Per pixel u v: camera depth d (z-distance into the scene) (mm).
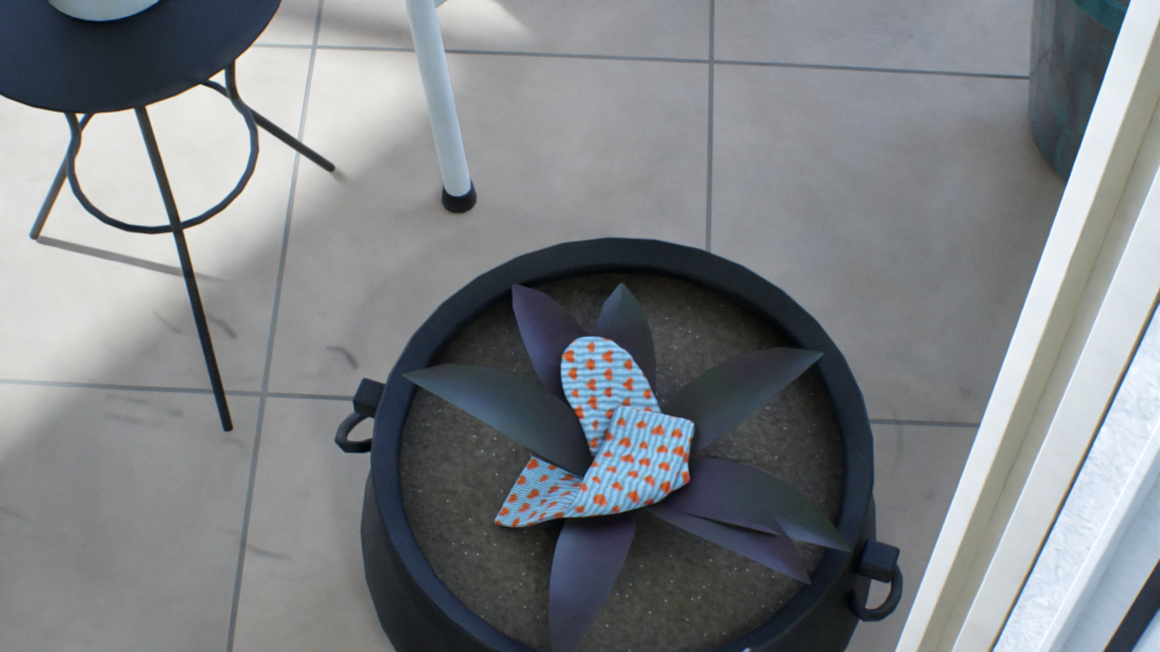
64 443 1836
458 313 1573
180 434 1841
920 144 2009
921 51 2069
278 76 2051
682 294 1621
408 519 1491
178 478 1818
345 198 1974
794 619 1436
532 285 1598
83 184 1983
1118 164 820
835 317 1906
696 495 1489
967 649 1194
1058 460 980
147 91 1480
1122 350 880
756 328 1605
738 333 1602
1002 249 1946
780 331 1577
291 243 1948
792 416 1564
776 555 1438
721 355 1591
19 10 1521
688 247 1596
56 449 1833
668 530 1512
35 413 1852
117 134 2014
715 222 1961
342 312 1908
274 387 1867
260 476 1820
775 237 1952
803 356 1515
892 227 1958
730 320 1609
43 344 1890
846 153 2003
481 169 1992
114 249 1944
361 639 1740
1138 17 736
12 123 2022
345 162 1996
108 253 1942
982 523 1124
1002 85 2048
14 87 1483
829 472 1540
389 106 2031
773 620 1443
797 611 1442
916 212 1967
